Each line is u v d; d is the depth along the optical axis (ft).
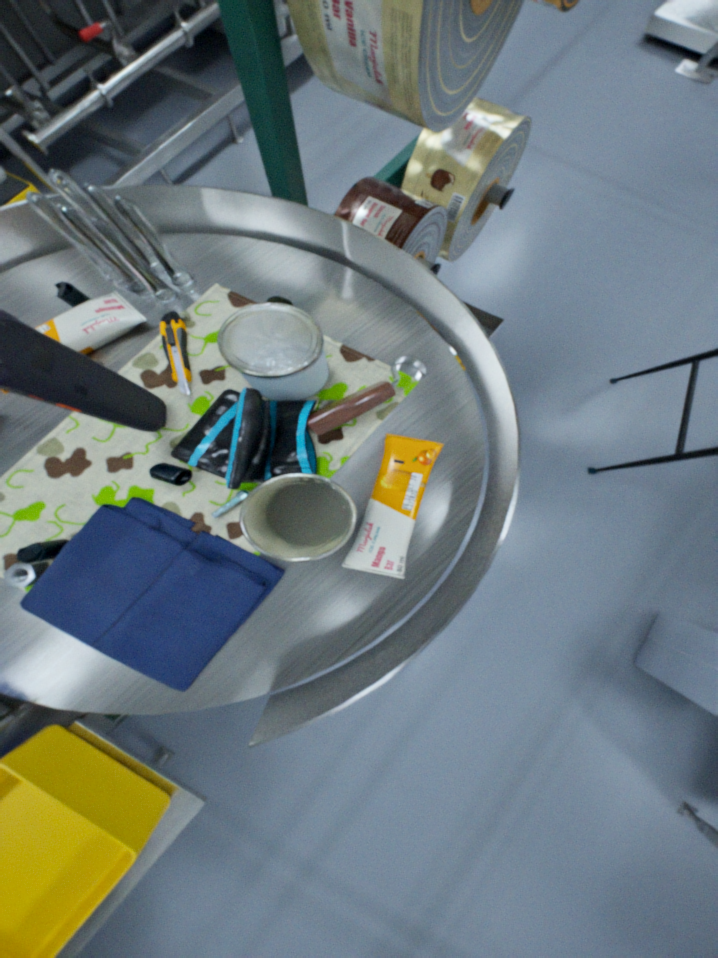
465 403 1.093
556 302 4.072
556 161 4.458
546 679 3.305
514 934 2.932
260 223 1.157
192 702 0.930
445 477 1.048
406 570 0.996
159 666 0.912
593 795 3.125
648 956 2.905
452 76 0.972
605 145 4.508
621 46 4.834
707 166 4.448
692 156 4.477
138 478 1.042
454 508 1.030
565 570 3.496
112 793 0.970
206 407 1.085
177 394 1.092
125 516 0.979
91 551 0.953
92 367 0.777
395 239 1.564
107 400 0.816
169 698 0.932
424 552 1.006
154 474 0.958
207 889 2.987
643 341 3.978
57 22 3.495
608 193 4.365
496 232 4.253
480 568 0.861
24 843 1.017
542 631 3.386
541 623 3.400
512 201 4.340
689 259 4.186
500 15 0.949
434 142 1.667
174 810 1.042
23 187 3.345
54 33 4.127
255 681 0.940
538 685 3.295
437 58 0.876
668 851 3.046
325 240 1.140
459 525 1.021
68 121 3.322
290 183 1.305
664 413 3.814
